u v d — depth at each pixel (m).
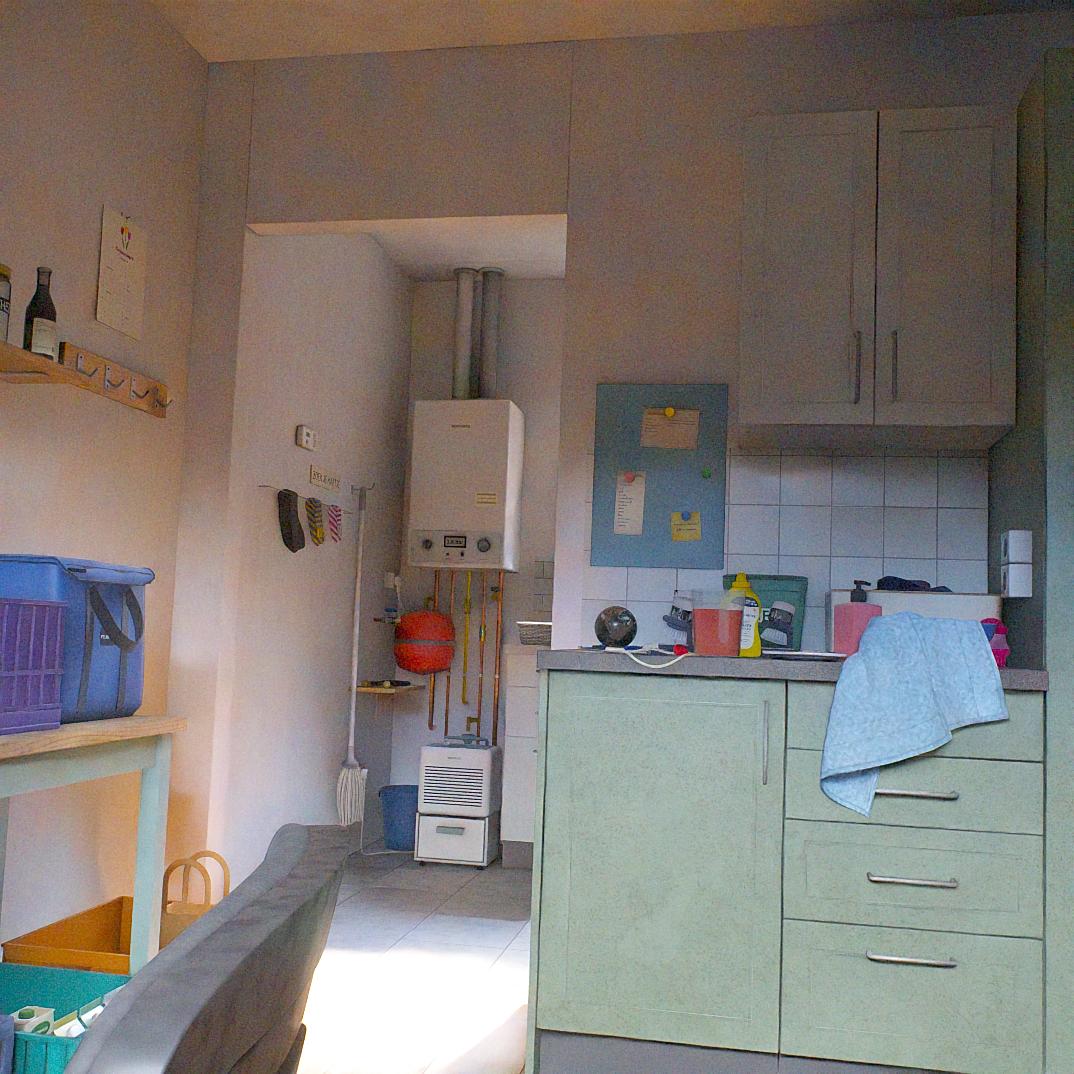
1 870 2.406
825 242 2.662
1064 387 2.302
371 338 4.858
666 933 2.352
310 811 4.302
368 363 4.828
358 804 4.529
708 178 3.070
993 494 2.797
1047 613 2.270
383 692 4.644
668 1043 2.392
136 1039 0.437
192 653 3.225
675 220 3.077
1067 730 2.244
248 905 0.555
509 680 4.590
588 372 3.084
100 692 2.240
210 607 3.228
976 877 2.251
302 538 4.032
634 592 3.000
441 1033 2.676
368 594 4.893
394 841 4.867
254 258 3.379
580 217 3.127
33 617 1.983
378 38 3.209
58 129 2.674
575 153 3.146
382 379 5.012
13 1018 1.904
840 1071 2.325
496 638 5.131
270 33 3.204
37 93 2.594
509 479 4.961
